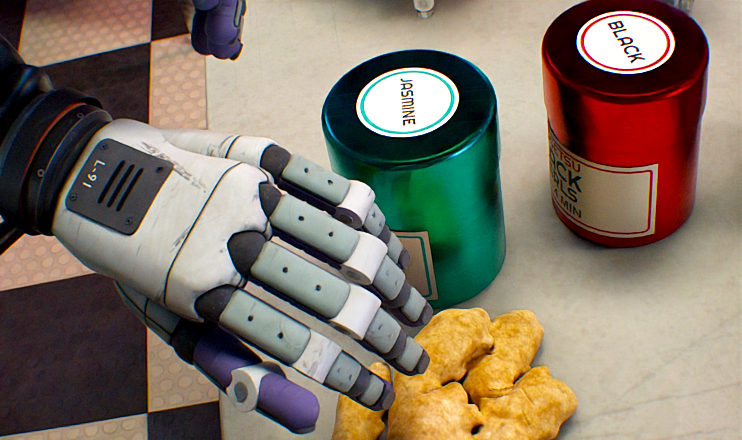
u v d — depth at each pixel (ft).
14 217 1.546
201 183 1.454
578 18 1.870
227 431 1.847
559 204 2.020
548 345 1.880
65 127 1.526
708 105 2.203
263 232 1.433
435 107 1.765
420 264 1.866
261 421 1.853
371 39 2.463
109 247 1.475
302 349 1.408
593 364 1.844
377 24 2.495
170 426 5.504
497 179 1.859
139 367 5.768
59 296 6.157
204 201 1.440
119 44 7.598
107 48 7.589
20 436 5.562
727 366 1.804
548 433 1.719
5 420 5.639
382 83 1.817
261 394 1.399
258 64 2.457
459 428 1.692
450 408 1.708
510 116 2.250
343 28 2.501
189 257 1.411
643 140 1.790
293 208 1.444
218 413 5.523
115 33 7.690
